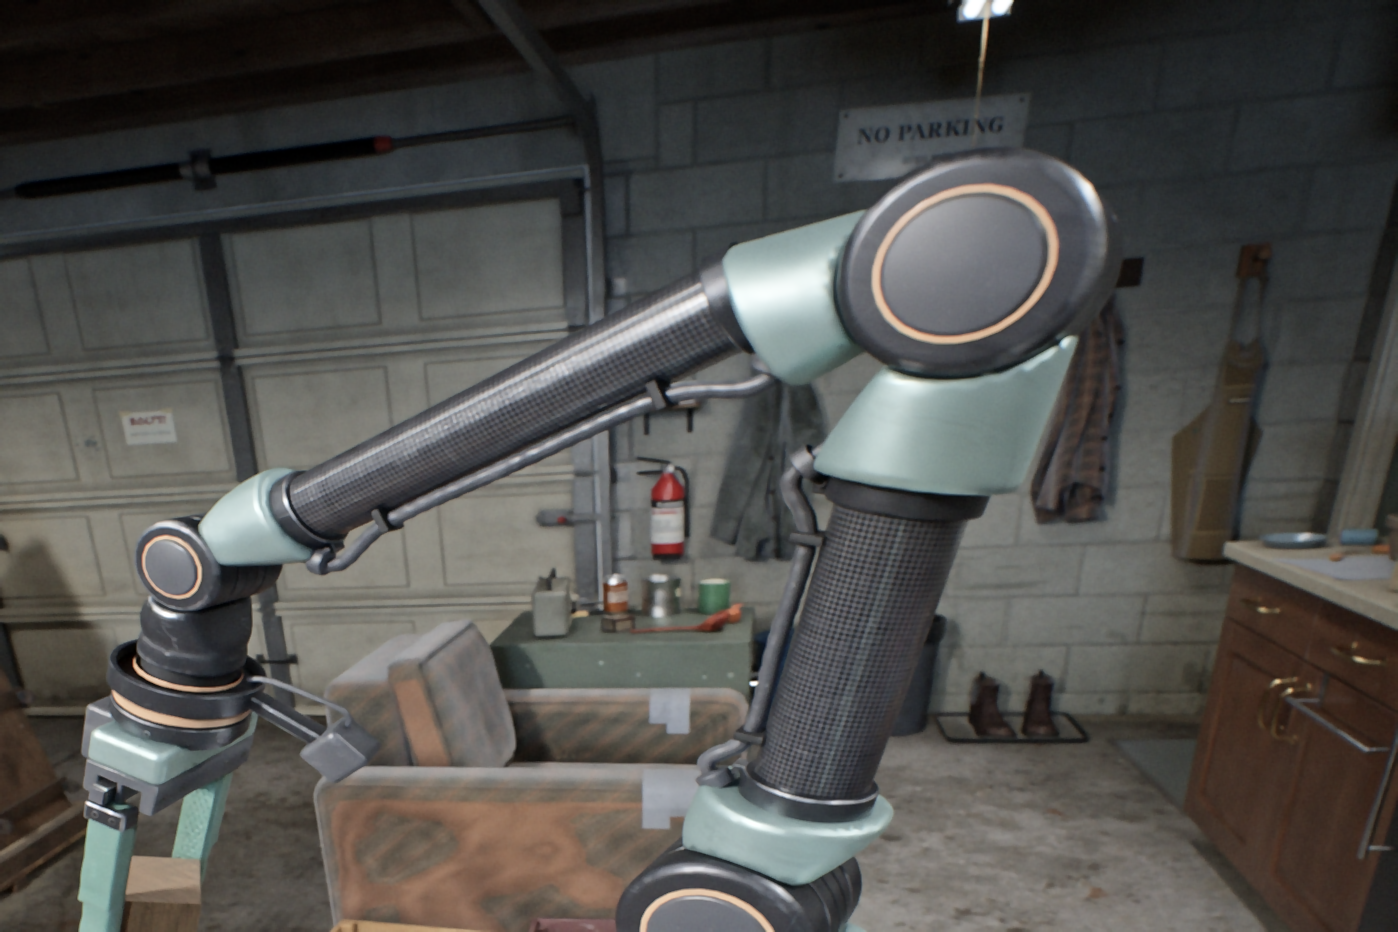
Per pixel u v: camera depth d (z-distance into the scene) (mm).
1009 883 2889
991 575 4013
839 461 347
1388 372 3287
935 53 3386
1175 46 3257
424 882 2396
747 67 3506
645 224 3761
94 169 4075
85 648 4966
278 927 2939
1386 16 3128
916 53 3397
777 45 3463
